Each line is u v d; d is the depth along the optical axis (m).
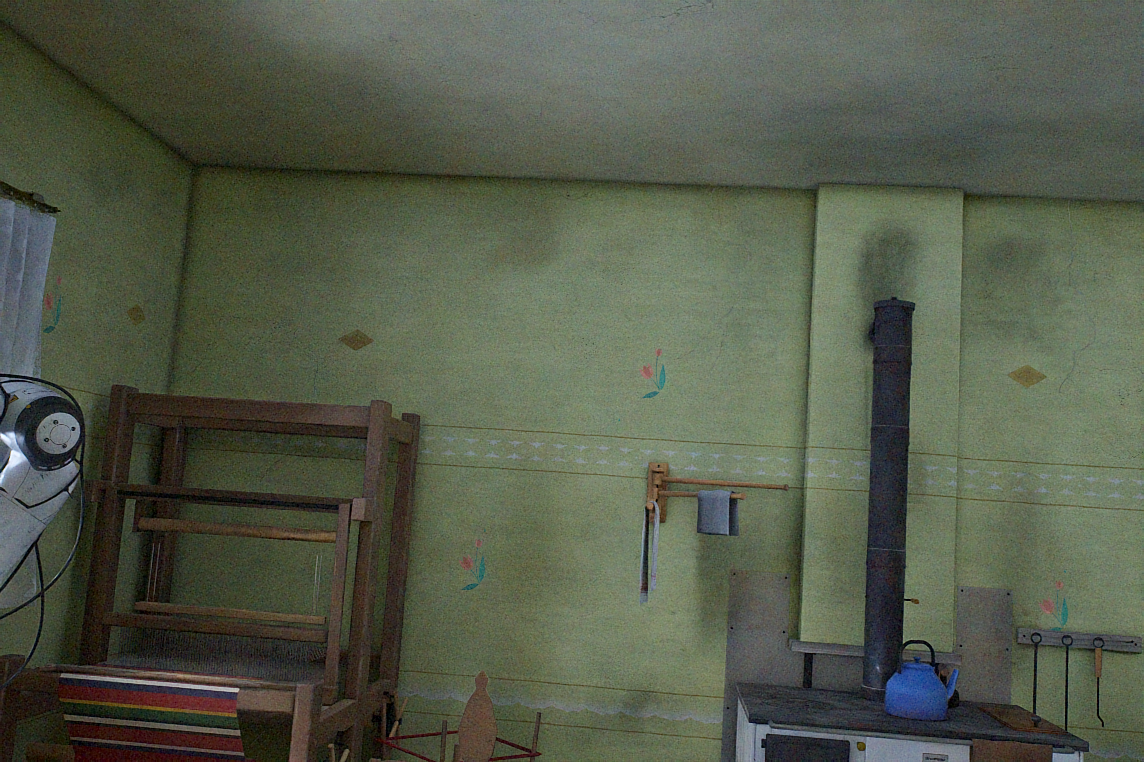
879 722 3.011
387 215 4.010
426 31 2.800
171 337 4.000
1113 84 2.836
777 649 3.686
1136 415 3.681
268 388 3.965
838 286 3.748
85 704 2.897
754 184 3.871
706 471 3.785
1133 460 3.663
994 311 3.768
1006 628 3.629
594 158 3.708
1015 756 2.873
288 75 3.158
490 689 3.755
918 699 3.091
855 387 3.698
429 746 3.748
